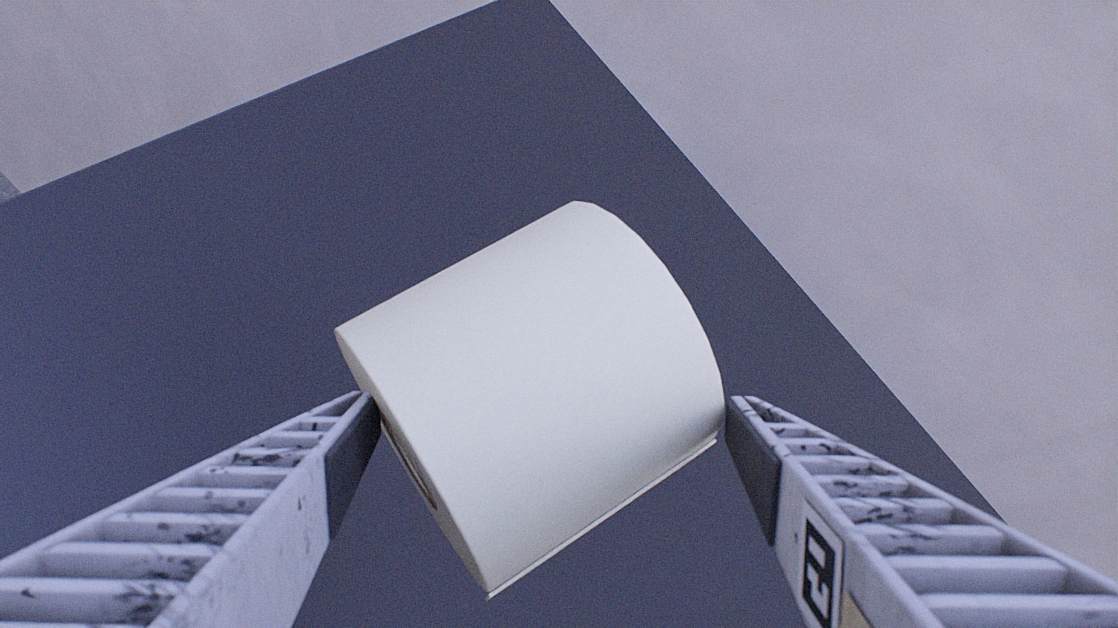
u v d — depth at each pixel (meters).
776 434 0.137
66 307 0.248
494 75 0.439
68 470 0.227
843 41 0.517
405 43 0.406
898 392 0.631
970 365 0.591
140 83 0.873
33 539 0.214
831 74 0.531
